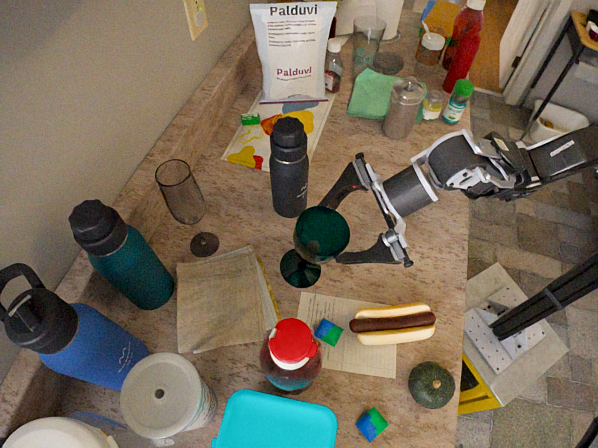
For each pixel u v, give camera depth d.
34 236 0.451
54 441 0.284
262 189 0.755
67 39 0.417
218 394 0.531
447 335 0.594
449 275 0.657
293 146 0.558
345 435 0.506
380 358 0.570
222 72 0.818
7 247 0.409
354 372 0.557
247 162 0.792
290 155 0.564
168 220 0.703
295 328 0.353
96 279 0.540
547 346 1.017
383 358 0.570
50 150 0.444
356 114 0.890
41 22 0.369
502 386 0.952
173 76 0.684
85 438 0.290
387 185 0.438
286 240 0.687
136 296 0.539
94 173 0.541
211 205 0.727
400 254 0.427
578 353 1.460
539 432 1.281
